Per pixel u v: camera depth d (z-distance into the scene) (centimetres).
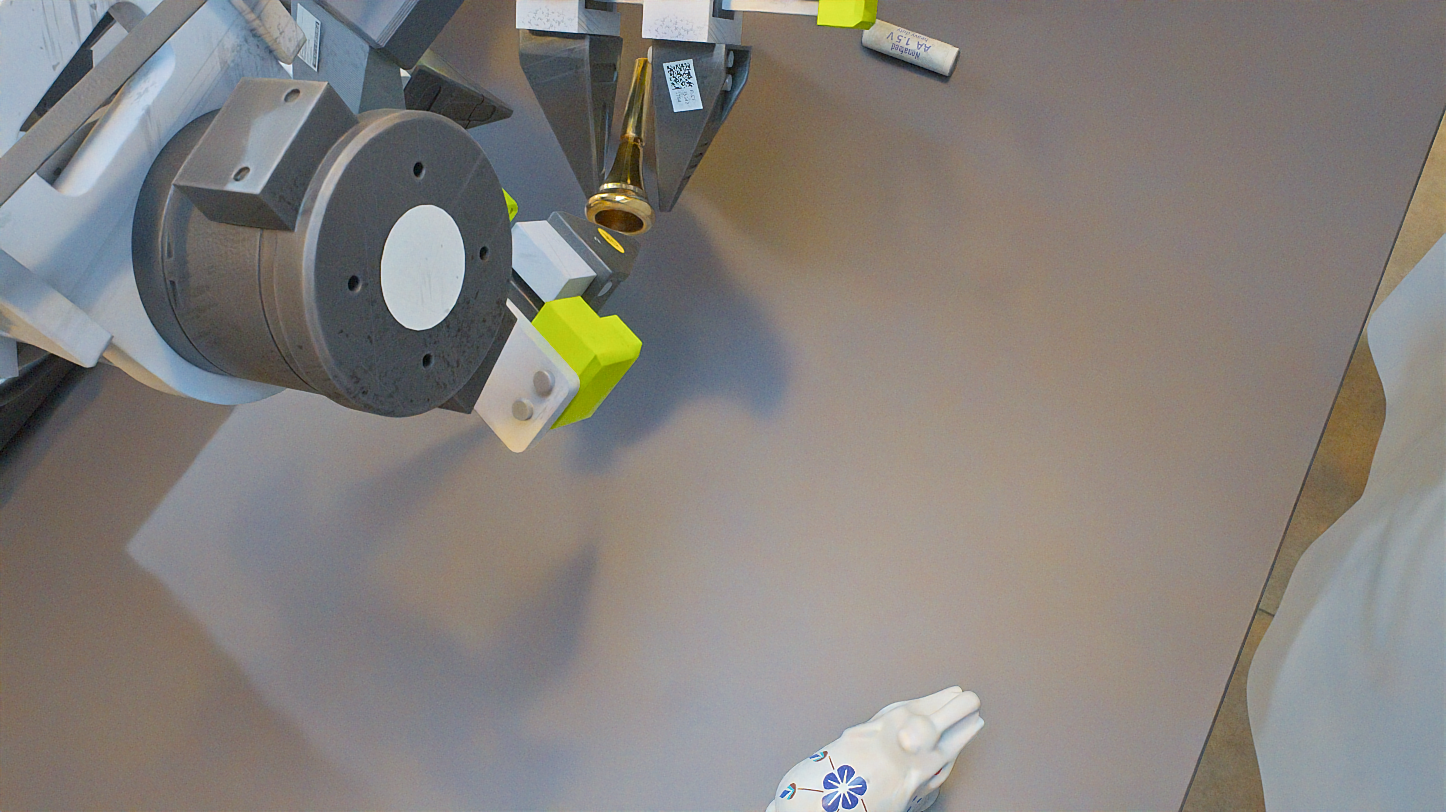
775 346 57.8
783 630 52.0
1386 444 53.5
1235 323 57.7
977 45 65.2
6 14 20.1
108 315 22.6
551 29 42.1
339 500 55.0
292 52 25.0
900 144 62.5
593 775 49.6
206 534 54.5
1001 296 58.6
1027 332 57.7
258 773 50.0
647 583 53.0
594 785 49.5
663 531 54.0
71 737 50.8
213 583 53.5
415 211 22.8
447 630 52.4
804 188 61.5
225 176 20.6
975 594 52.4
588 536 54.0
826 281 59.2
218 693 51.5
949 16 66.1
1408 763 37.8
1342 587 43.9
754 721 50.4
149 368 23.6
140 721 51.0
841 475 54.9
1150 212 60.4
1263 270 58.8
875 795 43.2
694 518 54.2
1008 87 63.9
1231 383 56.3
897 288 58.9
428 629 52.4
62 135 20.0
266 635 52.5
